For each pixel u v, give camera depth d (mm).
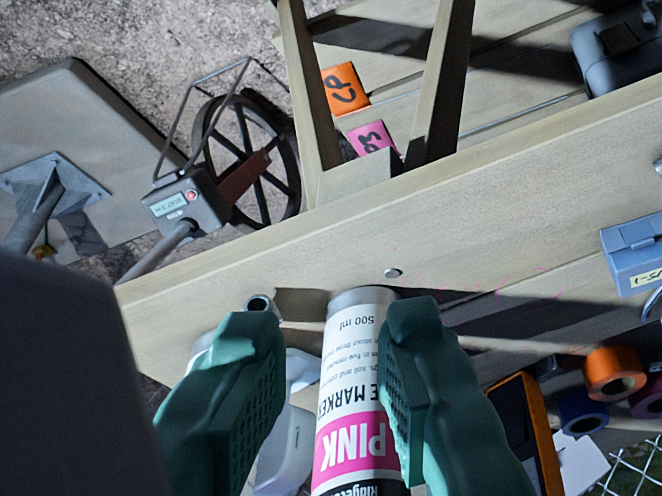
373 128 983
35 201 1174
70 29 1102
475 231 457
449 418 134
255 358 149
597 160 435
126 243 1454
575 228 479
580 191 452
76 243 1349
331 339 440
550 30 938
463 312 521
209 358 148
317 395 557
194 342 468
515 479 118
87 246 1361
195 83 1213
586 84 861
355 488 353
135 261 1497
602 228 486
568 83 1012
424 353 155
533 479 525
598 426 659
